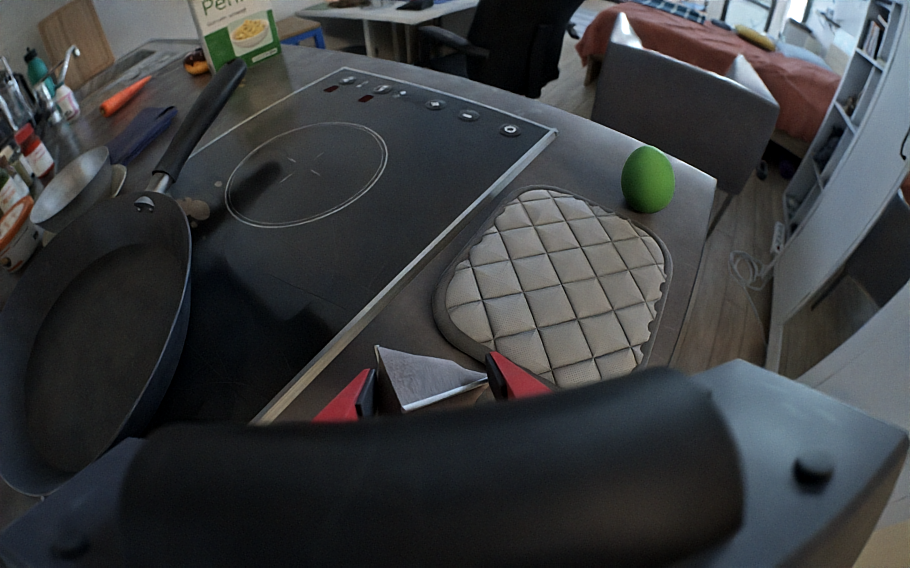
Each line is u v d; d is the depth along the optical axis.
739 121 0.970
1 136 0.373
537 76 1.266
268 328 0.199
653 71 1.036
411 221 0.247
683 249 0.231
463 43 1.054
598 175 0.282
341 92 0.383
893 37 0.443
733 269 1.308
